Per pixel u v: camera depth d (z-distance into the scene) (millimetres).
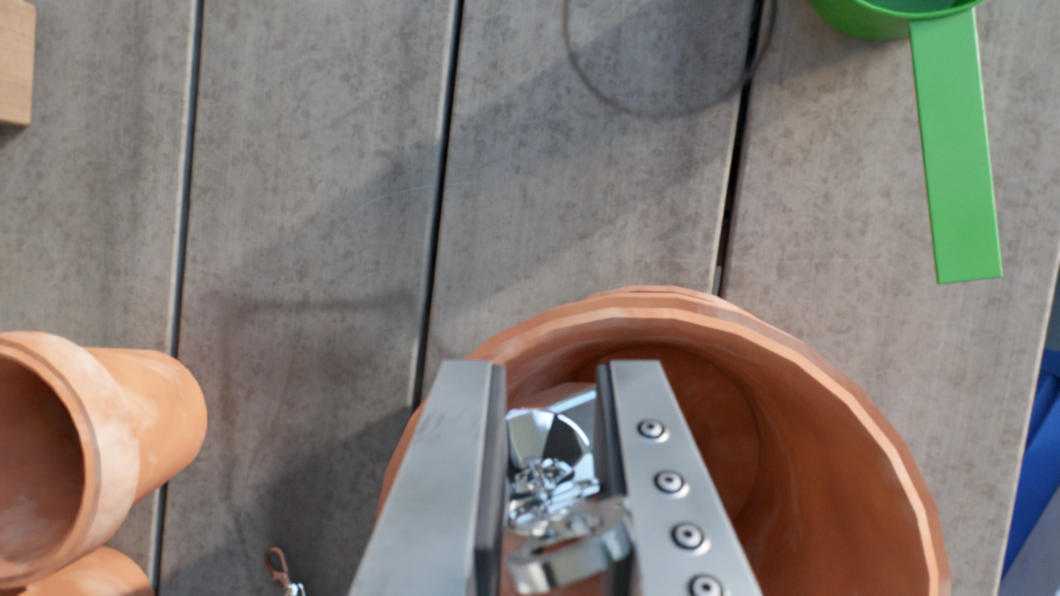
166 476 358
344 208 362
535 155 342
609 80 333
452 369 100
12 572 300
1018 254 305
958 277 266
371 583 70
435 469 83
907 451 183
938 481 317
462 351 355
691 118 327
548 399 146
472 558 75
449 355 357
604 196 337
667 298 192
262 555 384
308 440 375
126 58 380
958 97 262
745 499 325
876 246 316
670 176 330
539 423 116
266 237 371
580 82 335
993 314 309
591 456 116
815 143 318
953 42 261
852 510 221
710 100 325
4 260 403
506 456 107
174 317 388
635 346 326
